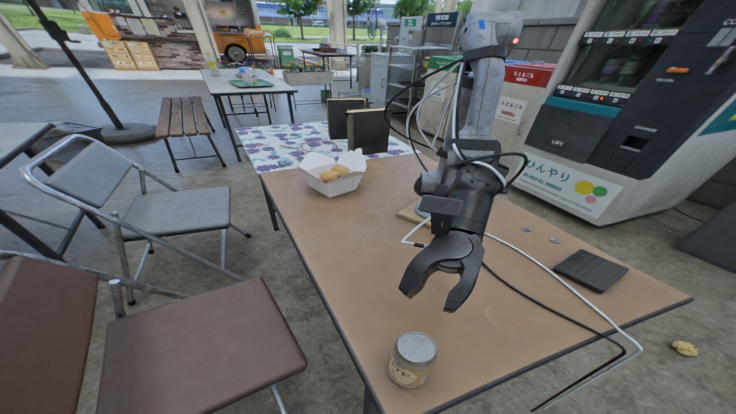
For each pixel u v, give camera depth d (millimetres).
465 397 403
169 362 668
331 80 4195
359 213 790
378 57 3870
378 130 1096
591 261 622
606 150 1617
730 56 1204
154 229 1093
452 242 402
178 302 809
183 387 624
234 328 743
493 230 736
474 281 373
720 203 2074
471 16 447
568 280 592
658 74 1371
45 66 6546
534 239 707
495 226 751
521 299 547
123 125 3226
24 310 514
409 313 515
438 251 399
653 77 1386
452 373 427
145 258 1420
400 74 3891
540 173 1996
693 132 1379
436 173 682
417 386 398
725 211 1497
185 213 1189
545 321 507
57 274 611
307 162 890
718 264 1580
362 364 435
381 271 603
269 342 712
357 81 6775
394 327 490
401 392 403
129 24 6794
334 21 7702
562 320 510
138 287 772
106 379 639
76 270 652
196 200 1279
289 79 3985
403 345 364
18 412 415
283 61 8330
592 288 566
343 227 733
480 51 432
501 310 525
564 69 1712
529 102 2196
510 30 443
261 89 2298
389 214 789
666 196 1821
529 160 2039
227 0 8514
